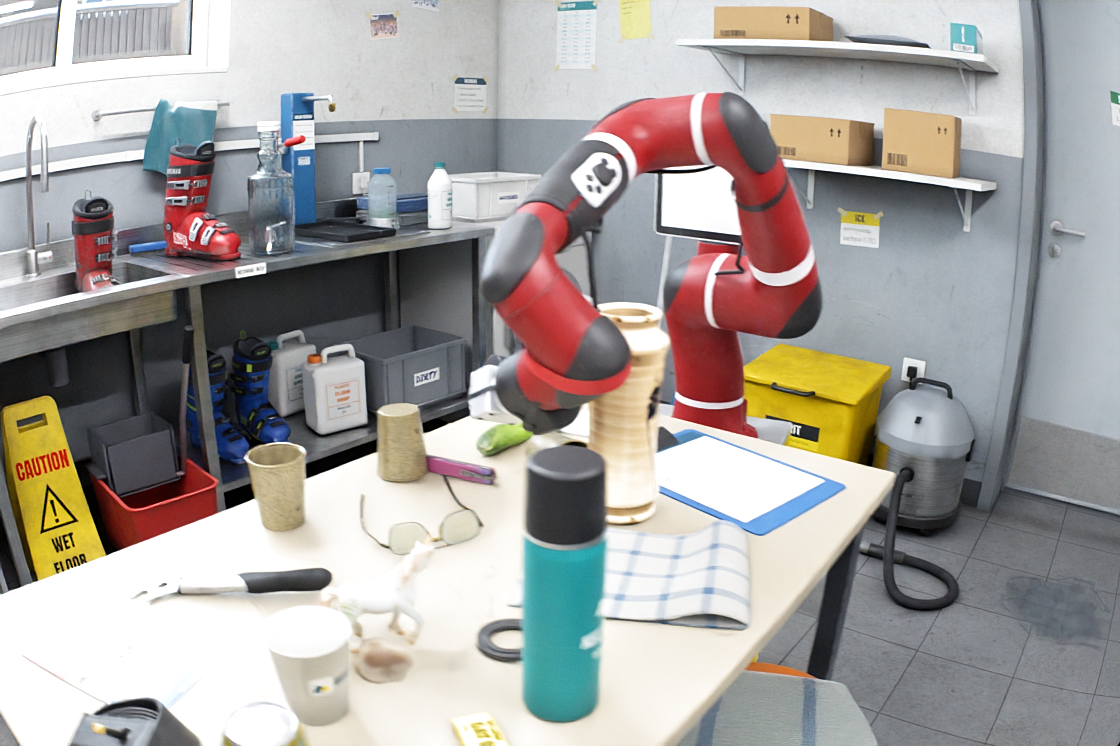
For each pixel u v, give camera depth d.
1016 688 1.698
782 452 1.330
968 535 2.512
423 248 3.339
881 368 2.746
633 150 1.107
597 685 0.719
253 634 0.817
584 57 3.383
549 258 0.901
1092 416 2.556
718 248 1.526
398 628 0.833
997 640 1.919
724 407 1.587
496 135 3.776
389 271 3.340
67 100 2.205
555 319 0.889
